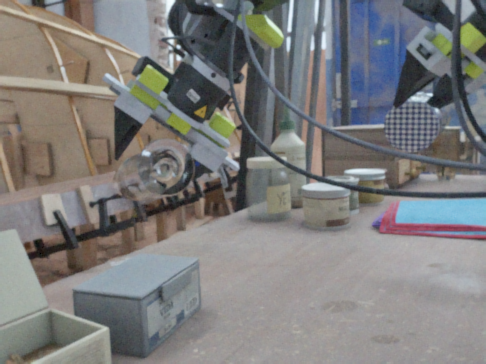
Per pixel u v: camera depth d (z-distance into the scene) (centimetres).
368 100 466.4
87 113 252.8
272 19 190.0
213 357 35.7
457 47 31.1
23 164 215.6
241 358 35.4
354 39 468.8
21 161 214.6
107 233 171.8
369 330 39.0
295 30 208.4
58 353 28.1
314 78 235.6
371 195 90.4
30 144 212.2
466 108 31.5
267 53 193.0
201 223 405.3
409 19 439.7
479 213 70.1
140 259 45.0
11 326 32.4
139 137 238.7
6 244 35.5
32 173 213.8
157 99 55.6
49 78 204.0
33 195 164.3
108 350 31.3
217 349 36.9
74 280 55.0
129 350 36.5
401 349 35.6
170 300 39.5
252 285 50.5
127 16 617.1
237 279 52.6
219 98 56.5
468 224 66.3
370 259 57.7
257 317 42.4
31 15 204.7
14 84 168.6
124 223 168.8
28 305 34.1
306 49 223.5
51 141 208.5
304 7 212.2
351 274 52.6
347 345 36.6
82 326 32.5
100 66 244.2
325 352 35.7
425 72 52.3
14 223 150.5
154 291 37.4
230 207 496.4
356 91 474.0
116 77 240.0
